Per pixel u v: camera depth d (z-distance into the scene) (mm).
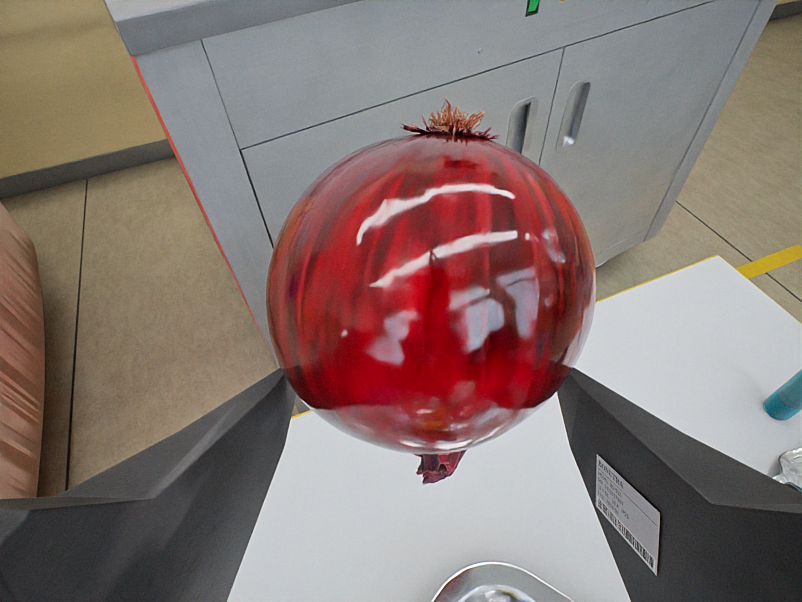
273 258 102
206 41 450
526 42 653
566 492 303
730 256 1451
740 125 1934
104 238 1608
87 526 59
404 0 524
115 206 1722
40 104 1613
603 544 283
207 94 479
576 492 303
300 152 585
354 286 82
